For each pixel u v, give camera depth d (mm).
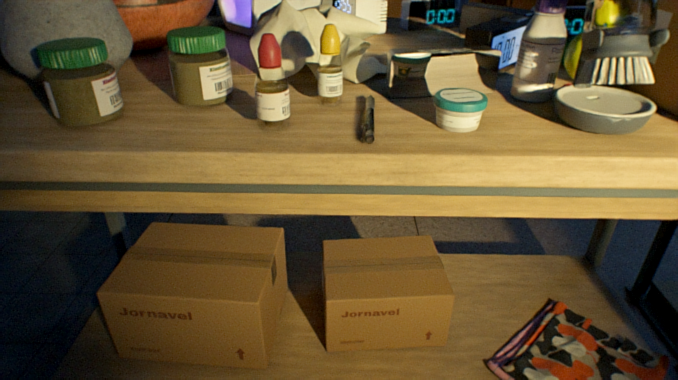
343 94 604
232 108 559
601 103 511
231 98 589
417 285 1014
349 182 466
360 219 1867
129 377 994
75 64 471
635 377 975
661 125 518
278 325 1121
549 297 1207
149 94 601
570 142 478
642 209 651
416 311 1005
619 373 986
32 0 507
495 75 595
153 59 748
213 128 506
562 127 512
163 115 538
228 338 971
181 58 549
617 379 974
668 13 548
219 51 578
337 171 460
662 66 559
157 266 1005
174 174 465
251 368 1015
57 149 459
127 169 463
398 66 568
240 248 1061
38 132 495
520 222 1852
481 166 454
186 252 1048
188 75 537
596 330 1106
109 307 954
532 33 545
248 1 950
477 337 1092
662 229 1369
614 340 1079
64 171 466
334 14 670
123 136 487
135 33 700
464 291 1226
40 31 515
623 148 466
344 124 517
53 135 488
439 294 990
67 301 1459
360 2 856
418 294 990
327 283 1019
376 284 1016
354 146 468
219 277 976
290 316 1147
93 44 487
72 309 1429
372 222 1849
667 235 1364
